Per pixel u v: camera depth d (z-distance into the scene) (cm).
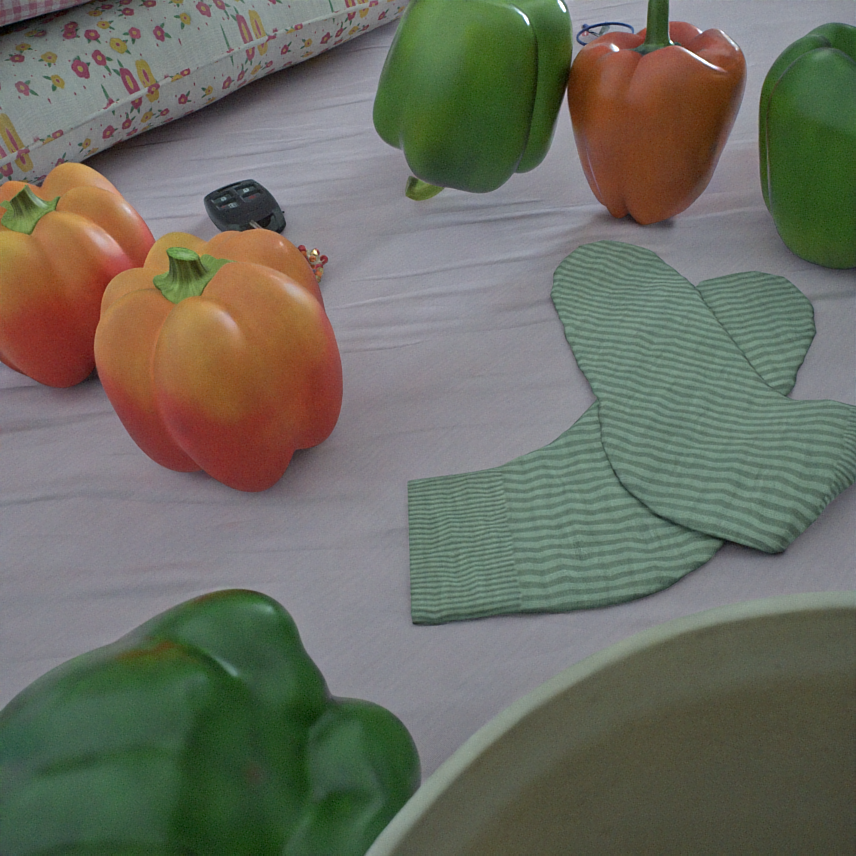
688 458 25.8
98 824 11.9
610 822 12.8
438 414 30.8
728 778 13.0
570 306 34.1
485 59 33.3
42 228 31.4
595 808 12.4
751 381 28.2
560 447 27.7
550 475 26.9
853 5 57.0
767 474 24.0
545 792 11.3
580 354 31.5
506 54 33.1
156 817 11.9
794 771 12.9
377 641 23.5
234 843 12.7
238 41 55.1
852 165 28.6
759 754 12.7
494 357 32.9
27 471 32.1
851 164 28.6
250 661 14.9
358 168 49.3
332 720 15.1
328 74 63.1
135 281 26.7
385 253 41.0
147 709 13.1
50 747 13.4
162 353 24.2
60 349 32.7
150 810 12.0
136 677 13.7
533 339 33.4
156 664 14.0
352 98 58.3
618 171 36.2
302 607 24.9
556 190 43.2
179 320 23.8
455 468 28.4
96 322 32.8
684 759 12.6
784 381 28.5
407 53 35.0
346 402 32.2
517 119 35.3
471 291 37.0
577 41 58.6
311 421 27.2
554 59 34.8
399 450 29.7
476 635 23.2
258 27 55.7
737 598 22.8
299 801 13.8
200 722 13.3
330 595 25.1
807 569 23.1
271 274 25.4
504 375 32.0
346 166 49.8
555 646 22.5
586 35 58.9
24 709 14.5
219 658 14.7
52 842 11.9
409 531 26.1
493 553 24.8
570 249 38.2
